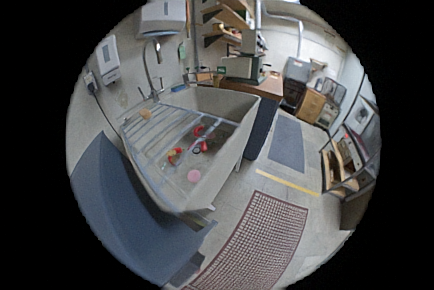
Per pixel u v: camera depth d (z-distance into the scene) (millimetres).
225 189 921
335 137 1123
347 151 510
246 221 681
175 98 513
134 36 137
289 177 948
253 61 478
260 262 347
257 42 345
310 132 1506
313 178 873
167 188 257
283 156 1160
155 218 149
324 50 646
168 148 595
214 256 436
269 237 532
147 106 430
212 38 486
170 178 460
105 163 117
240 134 295
